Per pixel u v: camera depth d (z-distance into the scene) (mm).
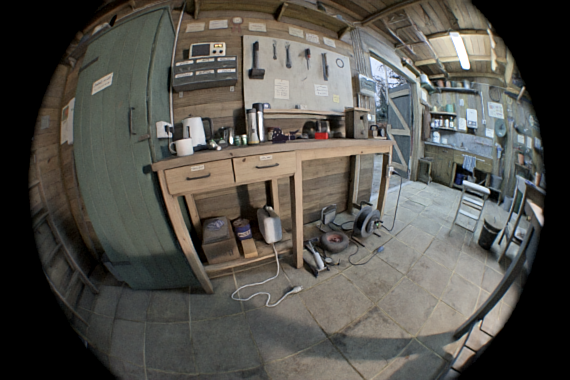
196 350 412
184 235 667
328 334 559
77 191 490
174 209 620
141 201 601
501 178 1002
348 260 1086
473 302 287
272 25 923
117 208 532
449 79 1660
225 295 822
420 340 326
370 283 838
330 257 1080
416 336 365
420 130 2376
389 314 578
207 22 707
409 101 2317
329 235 1329
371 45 1382
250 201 1297
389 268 919
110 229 515
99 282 495
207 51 741
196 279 861
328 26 1065
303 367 388
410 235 1213
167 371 202
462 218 1186
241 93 1034
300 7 788
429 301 534
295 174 843
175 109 864
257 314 706
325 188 1600
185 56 758
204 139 884
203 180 639
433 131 2625
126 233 577
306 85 1196
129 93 430
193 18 636
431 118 2582
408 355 279
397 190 2330
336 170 1604
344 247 1173
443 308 427
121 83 382
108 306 363
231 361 400
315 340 534
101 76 278
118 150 481
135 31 280
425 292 611
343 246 1170
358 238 1328
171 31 536
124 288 609
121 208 545
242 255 1003
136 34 296
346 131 1274
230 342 511
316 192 1564
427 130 2255
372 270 943
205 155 604
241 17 793
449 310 384
